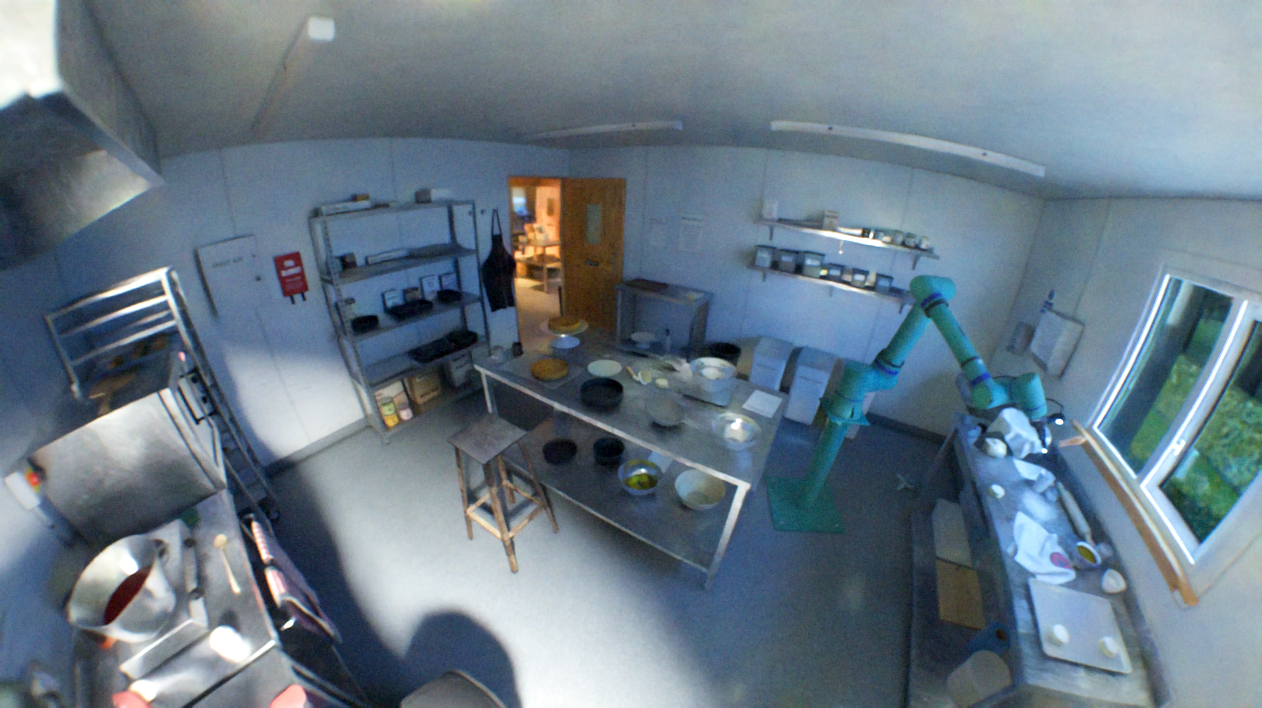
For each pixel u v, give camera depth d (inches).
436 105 59.12
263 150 56.64
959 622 46.09
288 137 58.38
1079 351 48.33
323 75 32.21
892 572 66.46
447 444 101.63
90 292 30.51
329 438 93.53
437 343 116.61
